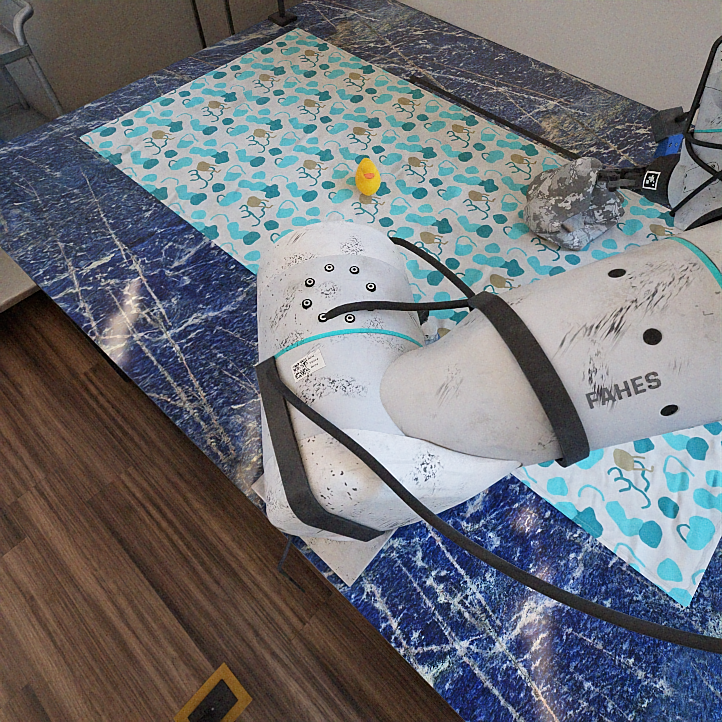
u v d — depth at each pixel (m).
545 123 1.112
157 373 0.752
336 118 1.110
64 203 0.949
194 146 1.048
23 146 1.040
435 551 0.620
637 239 0.919
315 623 1.352
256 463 0.678
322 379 0.262
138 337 0.787
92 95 1.974
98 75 1.946
